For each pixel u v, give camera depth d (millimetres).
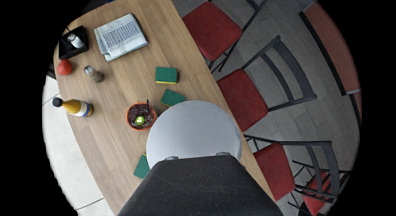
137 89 532
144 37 541
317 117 1966
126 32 528
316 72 2075
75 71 493
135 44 526
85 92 493
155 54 561
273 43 680
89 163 466
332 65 2088
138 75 539
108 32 519
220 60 1771
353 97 2124
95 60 513
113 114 504
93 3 1549
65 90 477
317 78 2063
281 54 697
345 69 1897
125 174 487
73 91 484
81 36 484
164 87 552
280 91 1885
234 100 906
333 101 2082
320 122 1967
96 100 498
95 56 515
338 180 631
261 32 1955
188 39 596
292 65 684
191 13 939
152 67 553
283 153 937
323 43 2060
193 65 586
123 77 527
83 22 518
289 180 919
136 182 491
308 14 2029
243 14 1939
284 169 920
